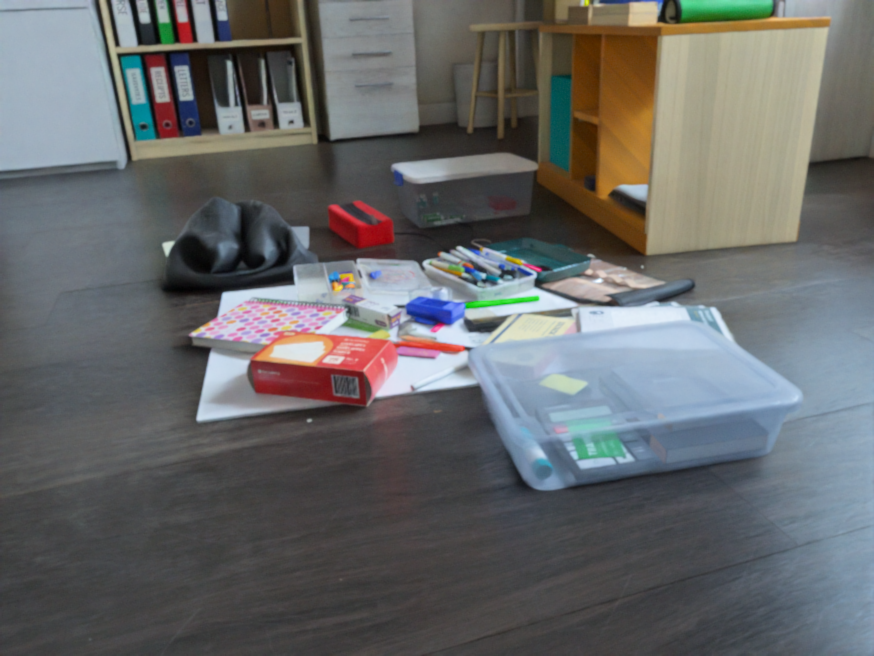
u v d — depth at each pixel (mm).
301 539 741
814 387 987
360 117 3209
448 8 3447
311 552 722
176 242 1443
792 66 1443
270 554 722
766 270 1428
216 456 892
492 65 3334
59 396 1059
